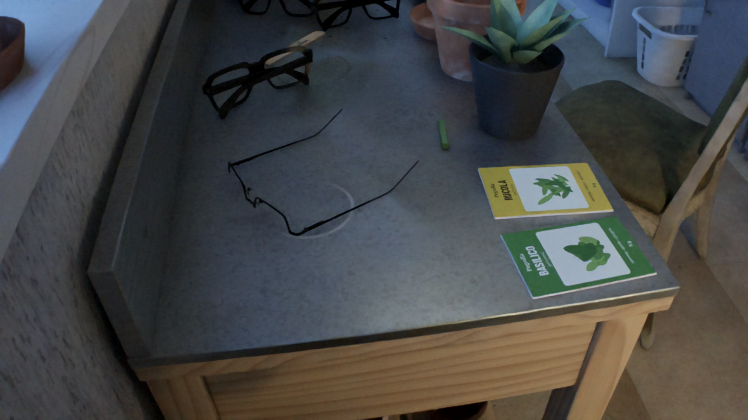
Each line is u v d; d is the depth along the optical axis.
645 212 1.238
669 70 2.334
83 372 0.367
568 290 0.466
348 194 0.565
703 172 1.089
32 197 0.322
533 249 0.501
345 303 0.464
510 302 0.462
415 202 0.555
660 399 1.288
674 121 1.382
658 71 2.358
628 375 1.342
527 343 0.504
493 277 0.482
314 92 0.713
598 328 0.504
